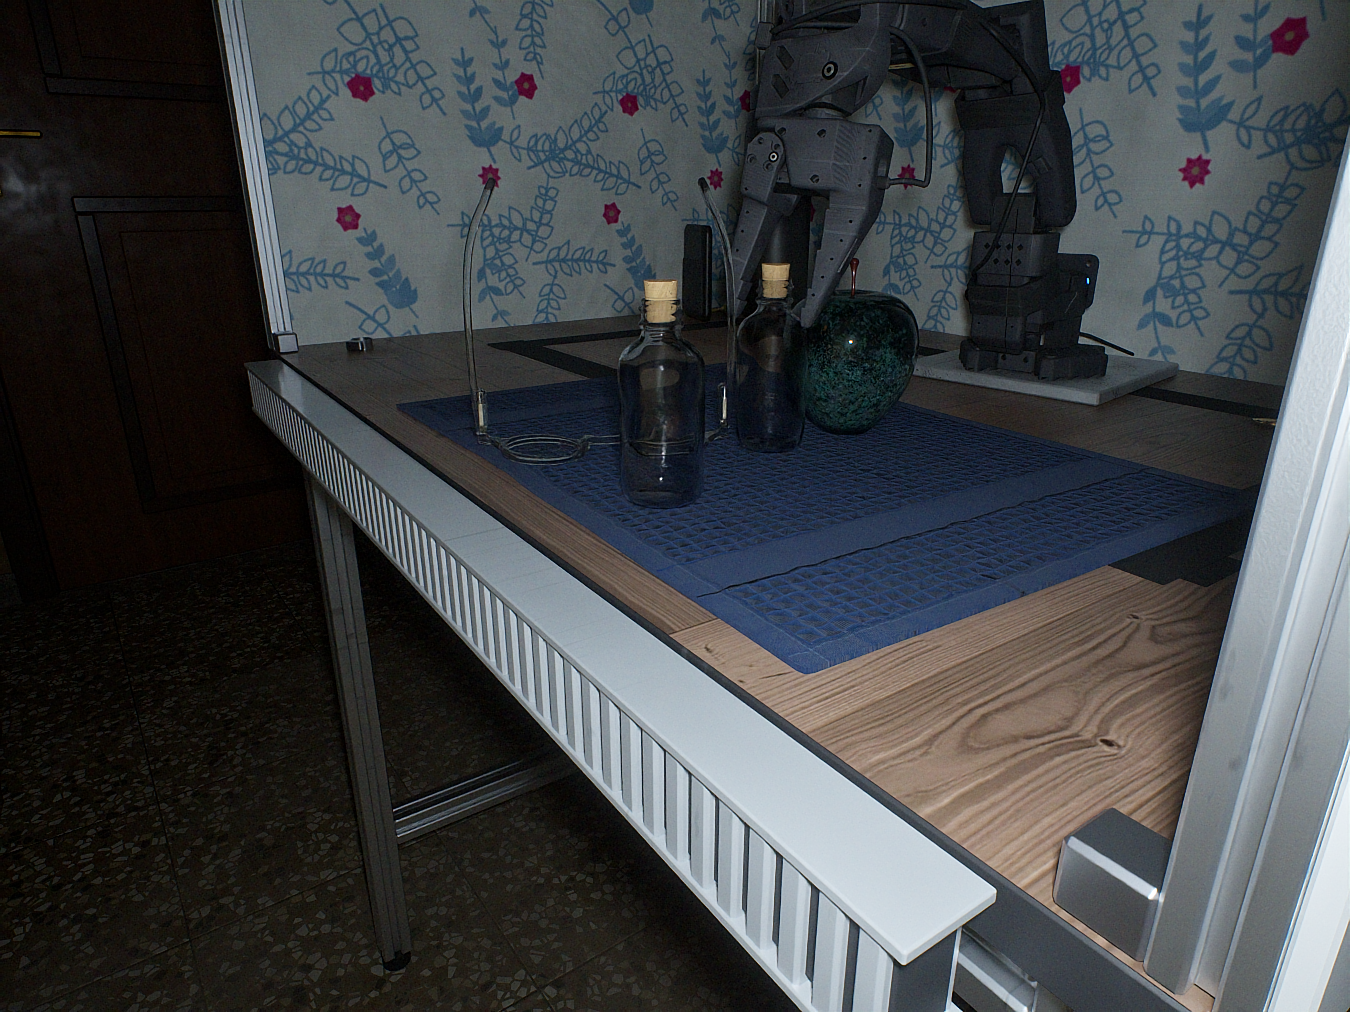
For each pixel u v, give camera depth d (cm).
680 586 31.8
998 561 33.9
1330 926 13.3
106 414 200.9
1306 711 13.0
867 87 42.7
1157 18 67.7
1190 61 66.4
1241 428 53.8
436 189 86.5
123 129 188.1
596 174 95.8
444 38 83.0
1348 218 11.4
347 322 85.3
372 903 103.8
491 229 90.9
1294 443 12.5
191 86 192.3
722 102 102.4
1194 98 66.6
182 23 188.5
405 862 123.1
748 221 45.5
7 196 179.8
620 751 27.4
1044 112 52.9
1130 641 28.4
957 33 45.3
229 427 216.6
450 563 37.5
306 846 126.1
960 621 29.7
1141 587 32.2
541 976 105.2
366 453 49.9
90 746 149.0
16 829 129.6
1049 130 54.0
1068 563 33.7
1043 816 20.5
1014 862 19.1
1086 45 72.6
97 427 200.6
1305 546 12.7
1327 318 11.8
